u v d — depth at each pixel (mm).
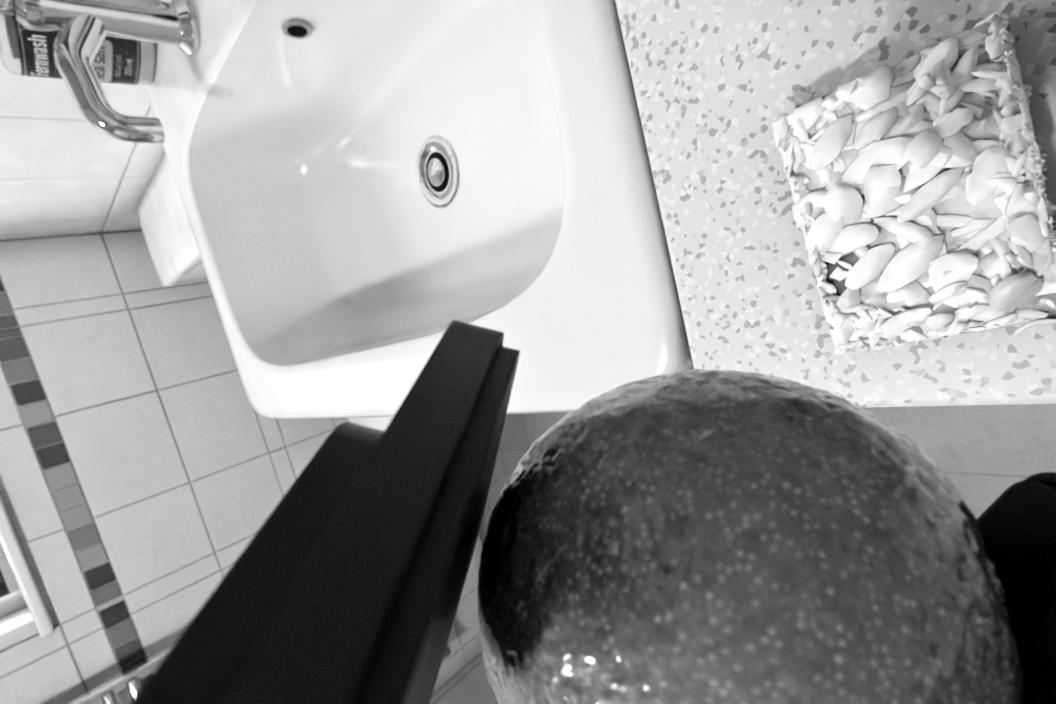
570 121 232
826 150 154
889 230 151
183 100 540
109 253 1288
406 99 518
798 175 163
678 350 230
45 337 1195
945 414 884
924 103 139
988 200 136
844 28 158
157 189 1000
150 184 1030
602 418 51
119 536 1257
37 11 399
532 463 55
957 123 135
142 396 1309
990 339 154
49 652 1159
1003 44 126
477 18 428
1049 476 52
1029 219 130
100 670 1215
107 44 523
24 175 884
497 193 473
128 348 1298
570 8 217
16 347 1161
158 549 1308
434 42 463
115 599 1245
